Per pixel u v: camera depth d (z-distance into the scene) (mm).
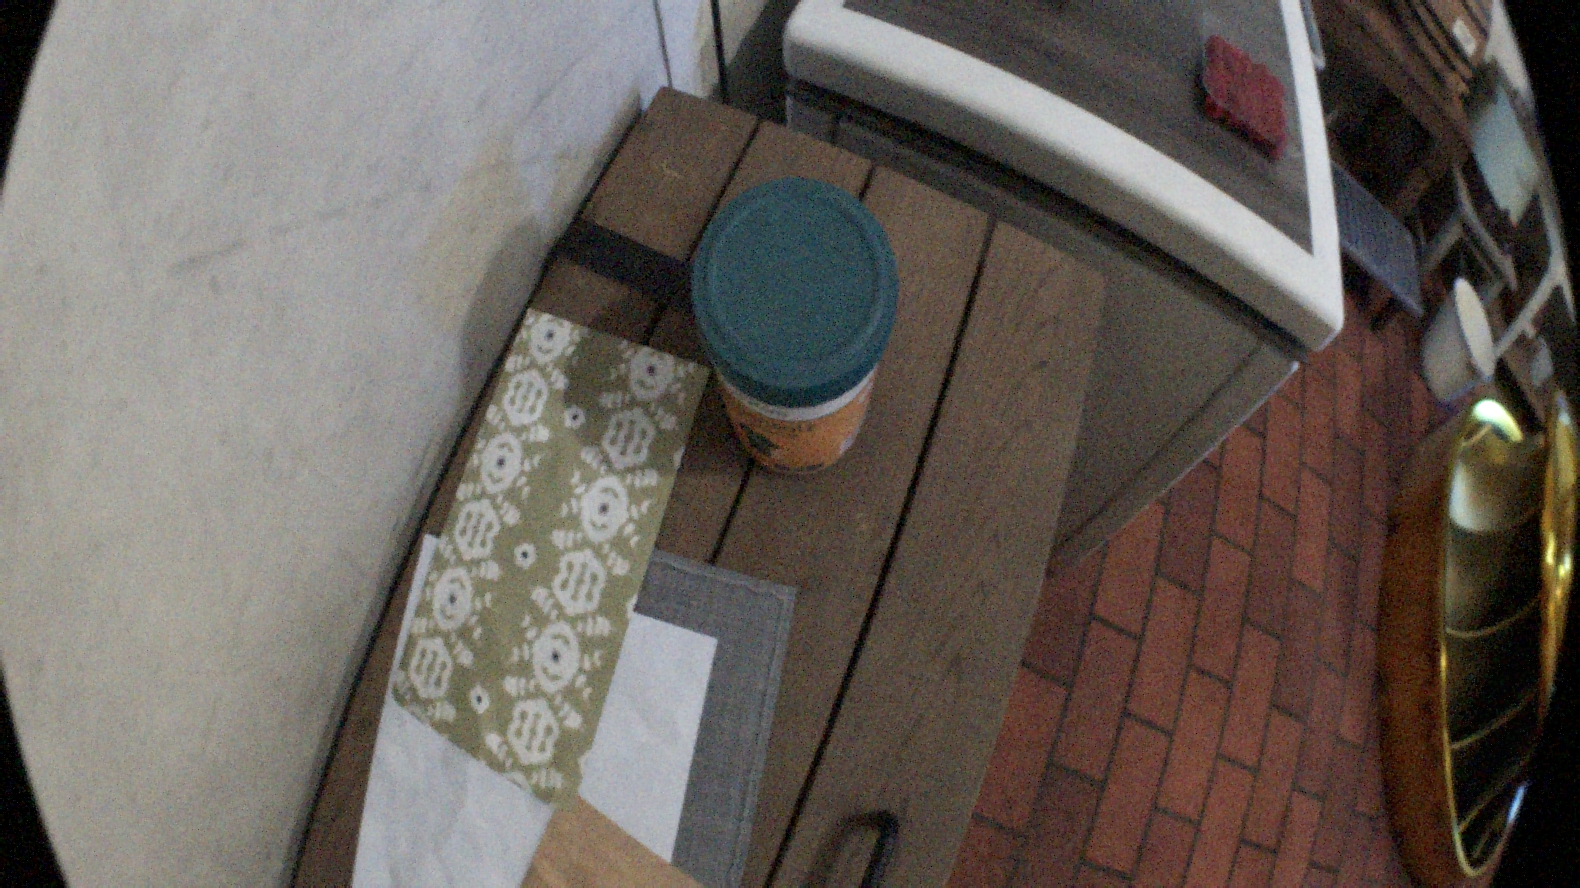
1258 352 535
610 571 393
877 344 308
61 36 82
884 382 429
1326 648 1125
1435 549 942
